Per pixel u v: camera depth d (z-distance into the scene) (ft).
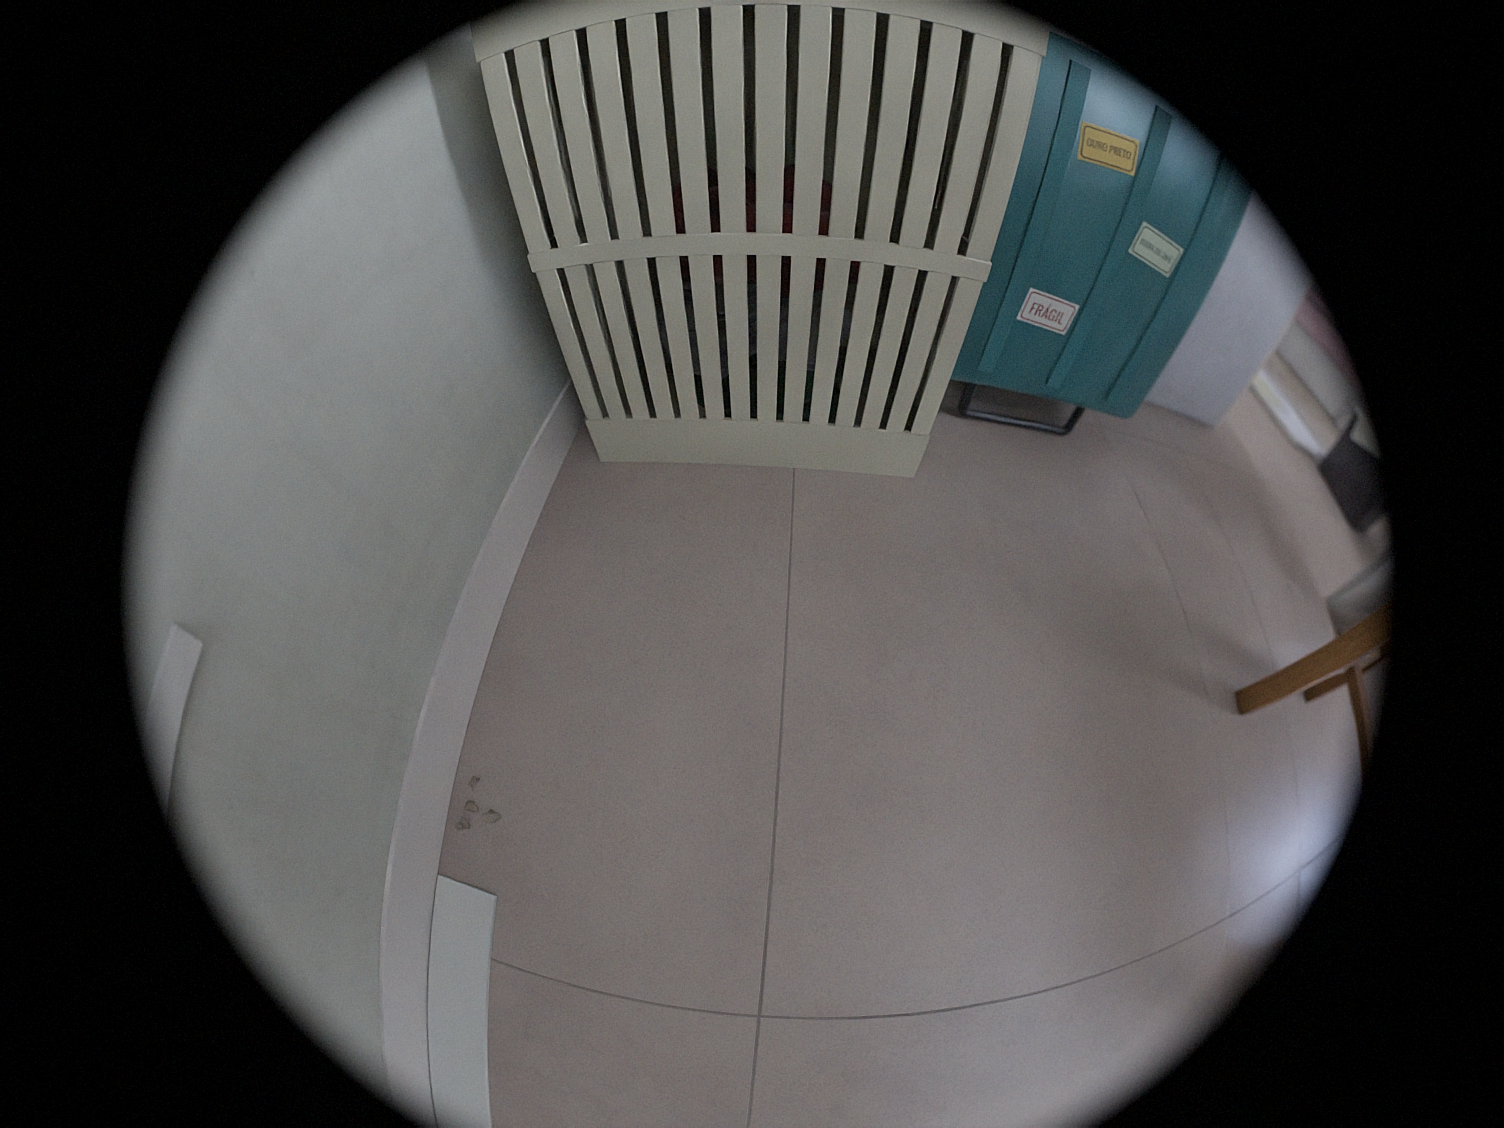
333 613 0.742
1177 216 0.779
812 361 1.382
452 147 0.693
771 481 1.755
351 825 0.728
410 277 0.778
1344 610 1.398
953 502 1.709
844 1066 0.764
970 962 0.903
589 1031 0.806
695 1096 0.713
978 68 0.473
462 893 0.971
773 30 0.470
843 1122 0.655
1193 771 1.106
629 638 1.418
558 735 1.253
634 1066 0.757
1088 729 1.230
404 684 0.987
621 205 0.891
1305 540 1.698
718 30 0.472
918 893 1.022
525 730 1.256
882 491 1.732
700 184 0.846
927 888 1.027
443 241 0.842
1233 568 1.561
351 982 0.541
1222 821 0.985
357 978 0.568
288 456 0.573
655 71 0.564
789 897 1.032
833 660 1.379
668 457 1.787
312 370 0.581
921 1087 0.702
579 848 1.087
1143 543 1.623
